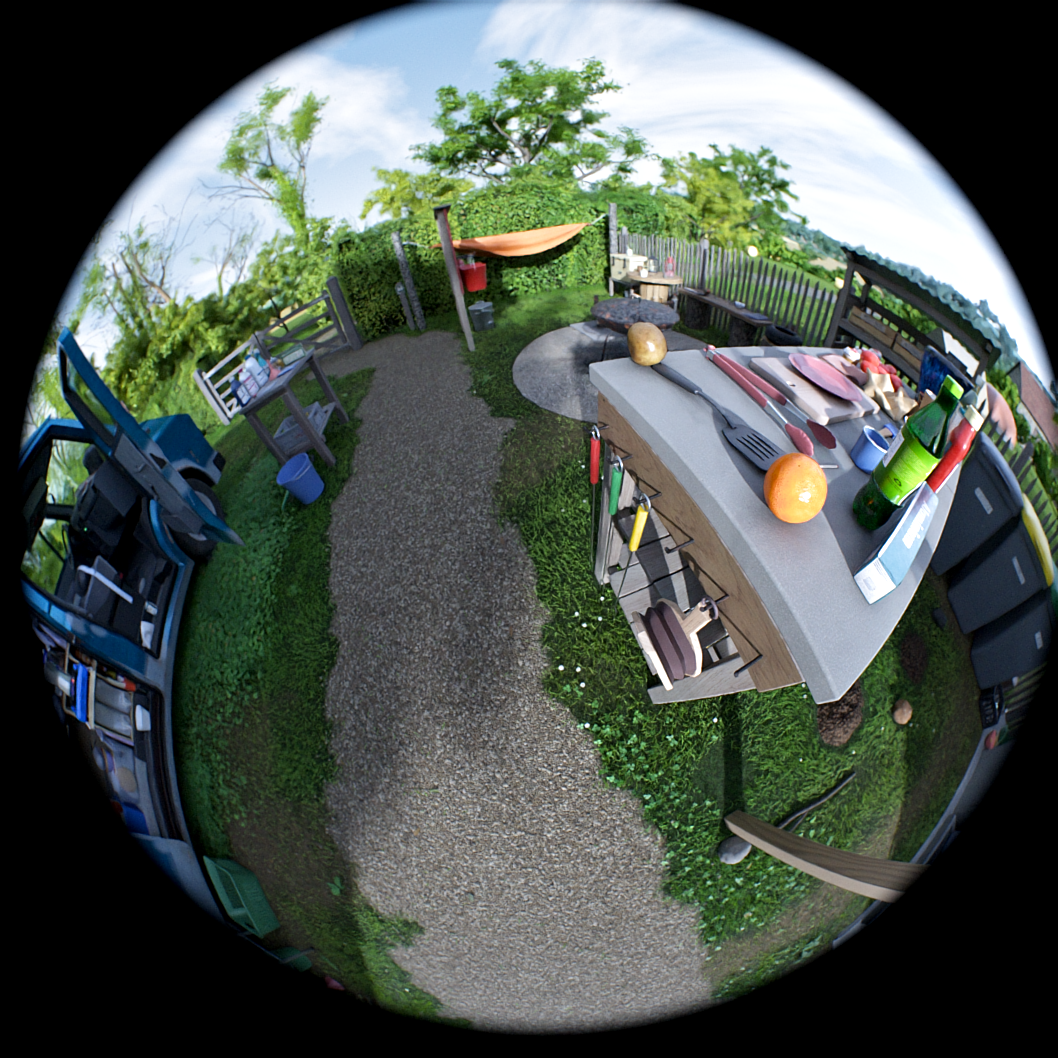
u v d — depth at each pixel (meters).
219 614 1.136
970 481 0.432
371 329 3.679
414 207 5.774
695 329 2.786
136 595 0.613
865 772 0.391
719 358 0.473
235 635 1.021
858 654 0.166
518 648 1.028
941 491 0.242
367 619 1.132
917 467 0.146
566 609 1.105
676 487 0.391
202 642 0.950
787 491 0.233
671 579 0.619
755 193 9.303
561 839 0.577
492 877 0.474
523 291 4.121
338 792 0.644
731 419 0.388
